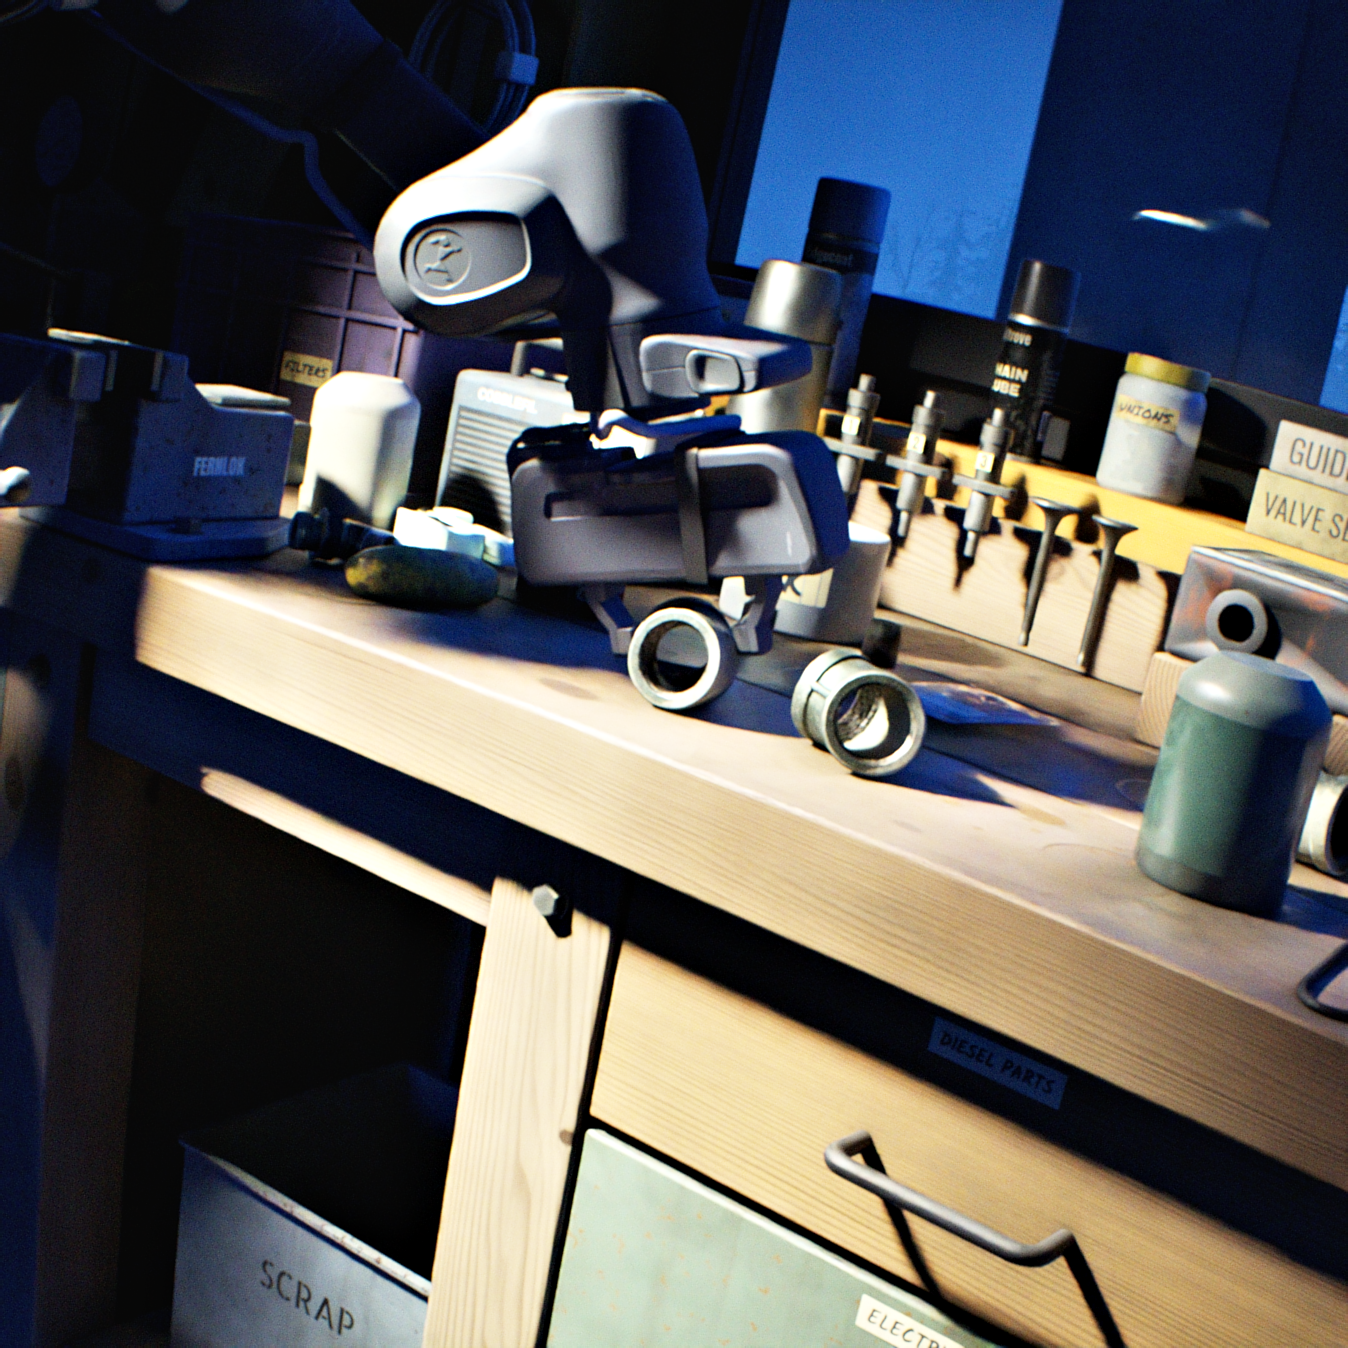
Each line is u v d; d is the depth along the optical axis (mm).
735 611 1350
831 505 1011
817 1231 1031
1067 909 875
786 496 996
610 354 980
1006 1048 939
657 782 981
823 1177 1021
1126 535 1349
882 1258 1010
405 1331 1397
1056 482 1456
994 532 1464
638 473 1021
